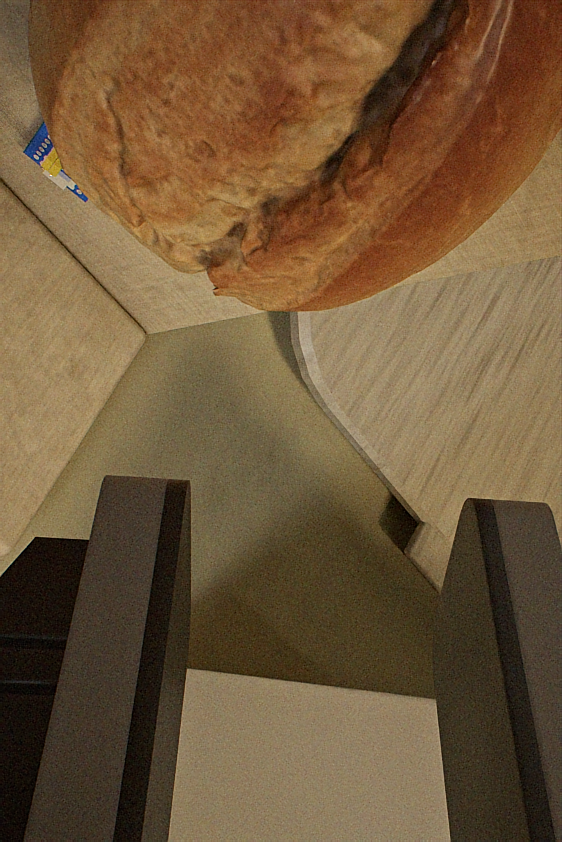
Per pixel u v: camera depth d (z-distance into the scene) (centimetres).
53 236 34.7
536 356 54.7
